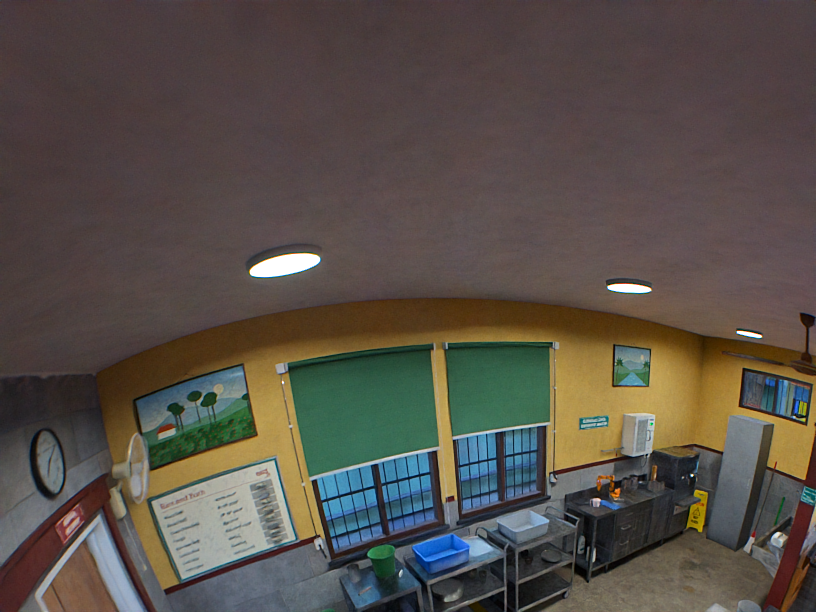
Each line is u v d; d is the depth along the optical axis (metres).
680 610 3.839
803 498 2.459
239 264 0.904
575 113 0.286
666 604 3.945
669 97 0.162
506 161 0.524
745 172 0.319
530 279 1.947
